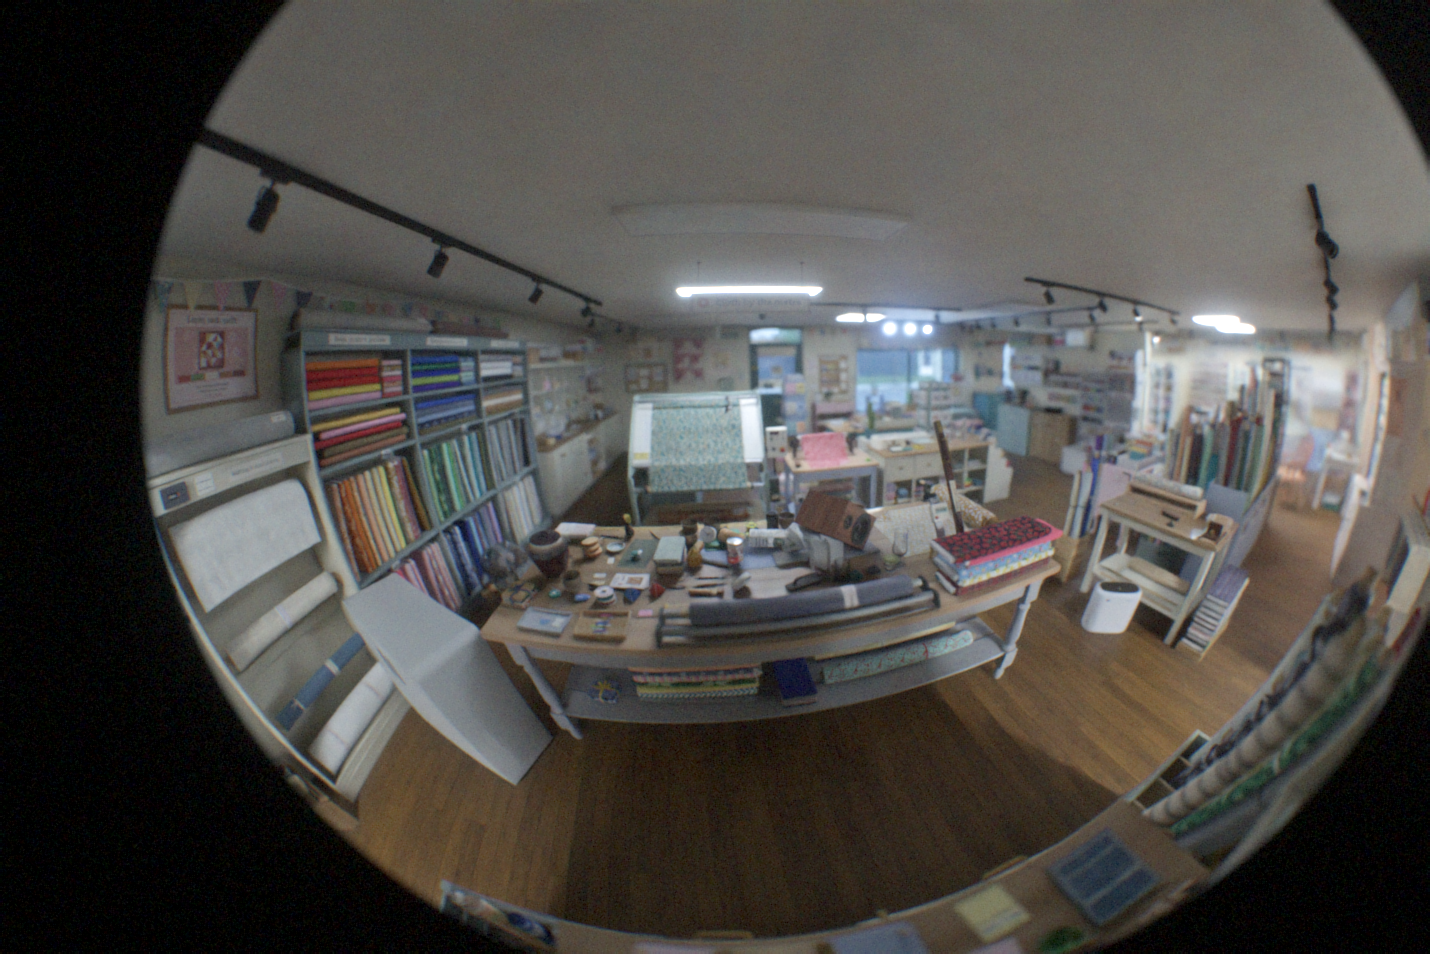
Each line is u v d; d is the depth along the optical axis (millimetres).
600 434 5201
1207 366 4851
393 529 1170
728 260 2140
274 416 424
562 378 4177
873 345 7579
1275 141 242
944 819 632
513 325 3282
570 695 1070
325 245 554
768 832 636
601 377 6491
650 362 6690
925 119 710
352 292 1052
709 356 6926
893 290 3316
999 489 4050
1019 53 410
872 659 1420
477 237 1118
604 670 1299
